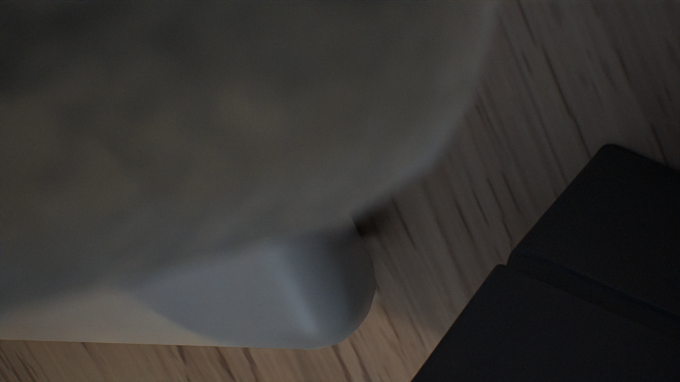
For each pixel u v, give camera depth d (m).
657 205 0.206
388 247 0.244
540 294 0.194
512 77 0.215
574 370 0.189
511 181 0.226
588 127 0.214
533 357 0.190
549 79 0.212
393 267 0.246
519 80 0.214
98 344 0.291
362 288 0.234
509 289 0.194
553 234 0.200
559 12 0.205
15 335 0.265
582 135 0.215
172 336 0.247
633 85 0.207
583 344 0.190
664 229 0.203
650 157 0.213
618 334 0.191
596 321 0.192
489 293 0.194
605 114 0.212
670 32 0.200
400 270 0.246
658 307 0.194
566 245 0.199
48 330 0.259
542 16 0.207
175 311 0.242
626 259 0.198
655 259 0.199
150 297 0.242
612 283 0.195
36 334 0.262
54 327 0.258
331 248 0.229
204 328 0.241
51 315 0.256
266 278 0.229
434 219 0.236
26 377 0.307
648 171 0.210
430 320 0.250
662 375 0.189
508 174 0.225
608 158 0.211
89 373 0.297
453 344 0.190
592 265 0.197
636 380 0.188
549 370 0.189
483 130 0.222
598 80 0.209
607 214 0.203
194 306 0.239
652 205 0.206
